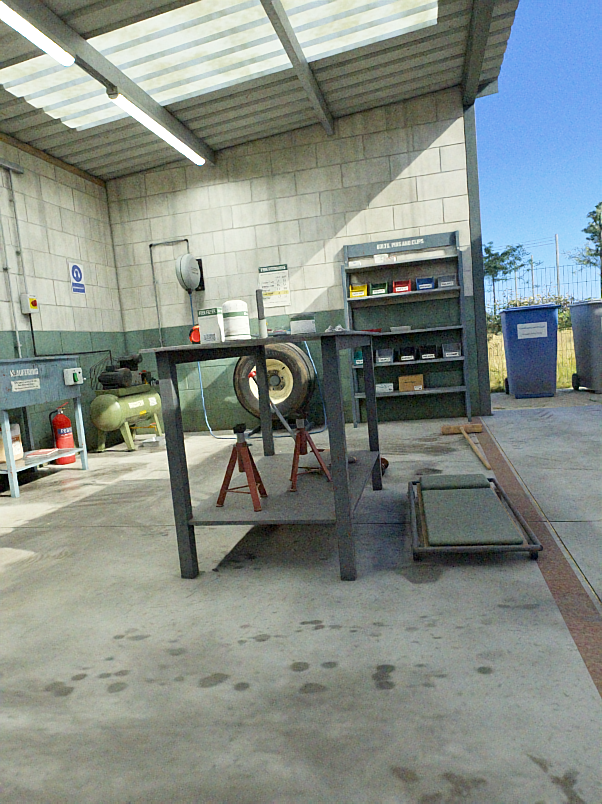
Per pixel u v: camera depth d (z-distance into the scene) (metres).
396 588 1.760
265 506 2.061
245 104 4.592
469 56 4.068
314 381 5.163
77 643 1.592
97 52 3.498
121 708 1.275
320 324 5.375
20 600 1.927
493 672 1.285
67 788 1.047
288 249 5.358
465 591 1.697
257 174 5.338
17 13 2.786
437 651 1.390
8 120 4.217
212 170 5.434
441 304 5.097
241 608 1.718
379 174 5.082
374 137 5.053
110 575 2.081
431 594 1.698
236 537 2.380
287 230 5.337
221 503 2.117
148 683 1.364
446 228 5.007
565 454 3.346
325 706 1.217
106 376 4.912
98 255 5.503
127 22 3.299
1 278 4.220
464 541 1.855
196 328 2.196
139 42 3.506
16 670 1.477
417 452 3.785
